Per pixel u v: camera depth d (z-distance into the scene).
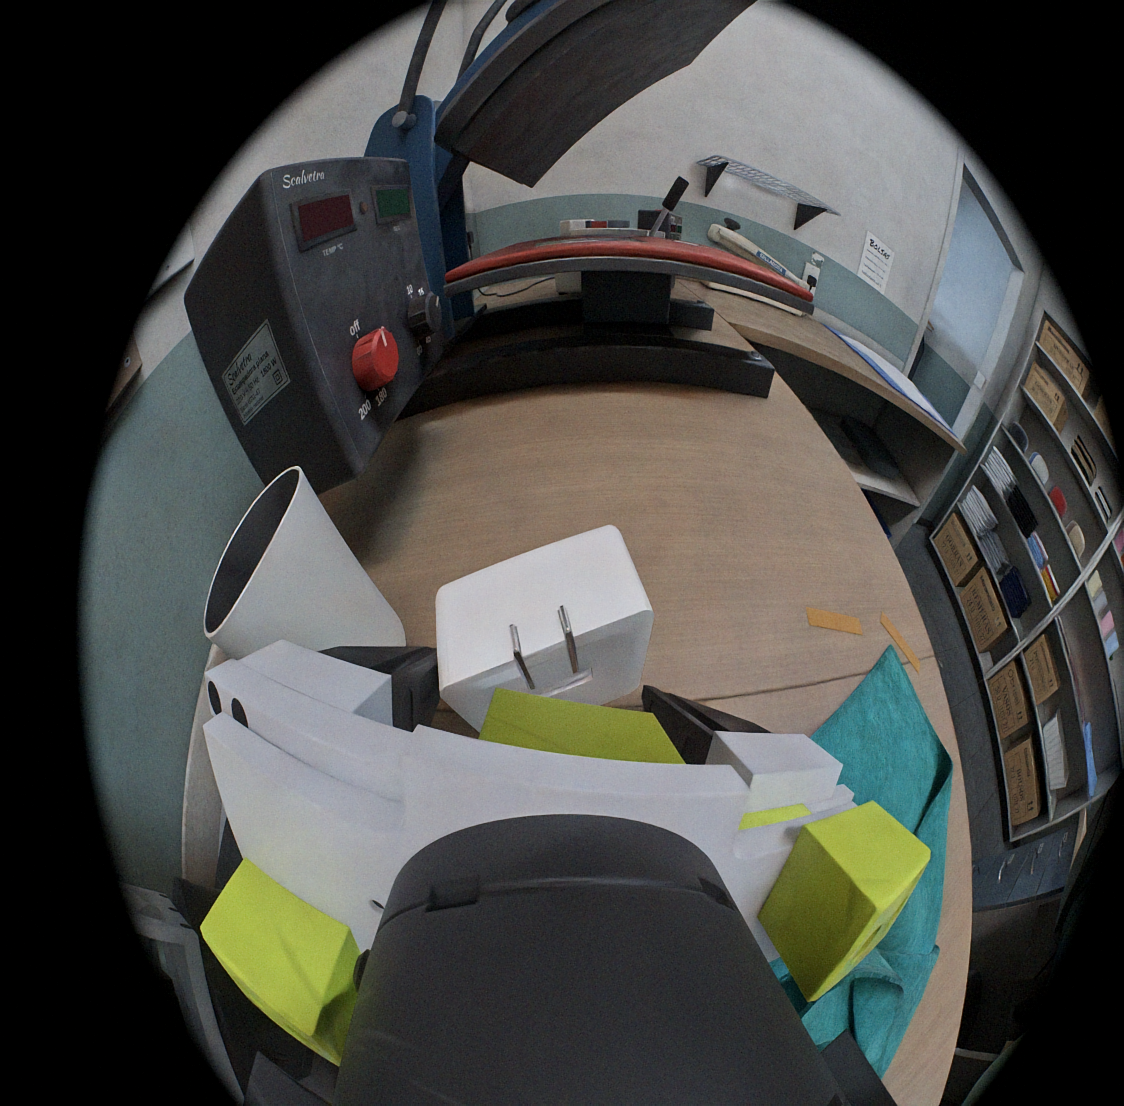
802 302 0.190
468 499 0.229
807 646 0.174
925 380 1.226
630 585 0.108
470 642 0.099
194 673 0.089
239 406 0.062
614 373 0.309
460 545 0.207
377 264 0.093
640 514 0.218
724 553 0.204
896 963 0.066
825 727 0.148
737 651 0.173
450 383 0.290
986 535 0.855
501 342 0.409
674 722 0.108
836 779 0.073
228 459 0.114
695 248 0.233
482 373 0.290
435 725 0.153
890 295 0.565
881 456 0.896
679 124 0.327
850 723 0.148
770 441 0.274
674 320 0.437
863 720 0.148
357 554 0.209
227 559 0.070
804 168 0.329
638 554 0.202
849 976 0.065
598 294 0.293
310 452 0.107
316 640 0.094
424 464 0.256
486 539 0.209
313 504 0.089
